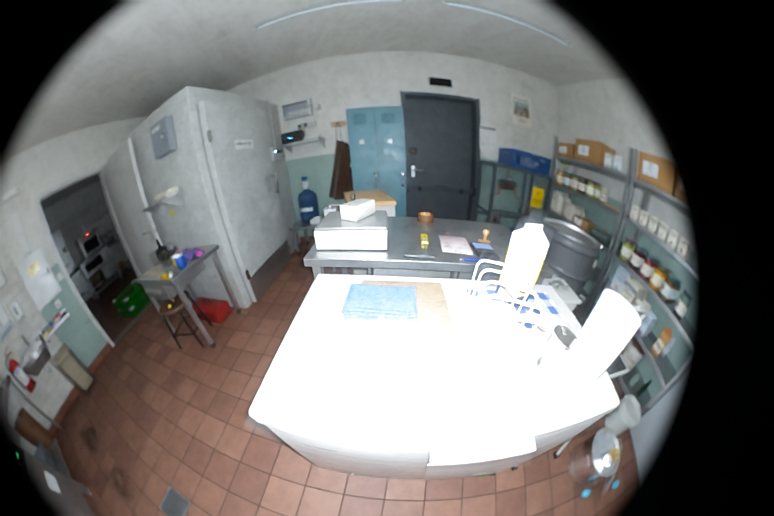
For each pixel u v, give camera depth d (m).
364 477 0.812
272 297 2.189
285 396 0.413
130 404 1.097
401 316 0.557
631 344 0.500
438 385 0.391
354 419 0.360
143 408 1.094
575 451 0.458
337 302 0.658
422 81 1.586
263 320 1.905
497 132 1.686
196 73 1.171
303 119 2.182
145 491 0.563
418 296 0.631
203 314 1.793
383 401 0.353
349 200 1.772
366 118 1.735
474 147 1.969
